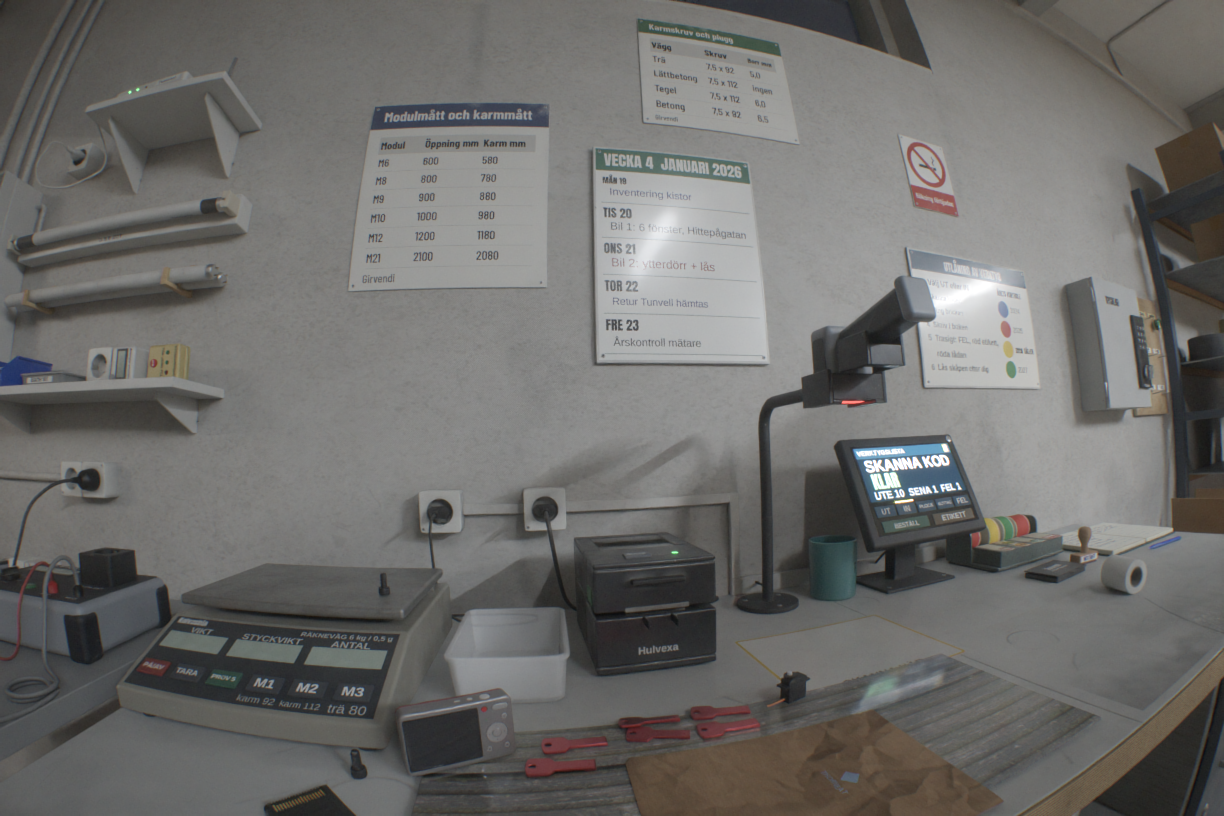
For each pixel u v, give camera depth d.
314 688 0.358
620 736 0.391
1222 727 0.302
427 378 0.794
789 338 0.919
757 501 0.879
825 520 0.901
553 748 0.366
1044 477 1.034
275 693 0.343
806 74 1.001
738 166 0.925
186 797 0.224
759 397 0.897
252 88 0.765
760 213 0.934
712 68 0.949
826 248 0.956
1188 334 1.310
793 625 0.661
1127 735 0.240
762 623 0.683
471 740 0.341
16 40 0.605
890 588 0.762
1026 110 1.183
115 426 0.668
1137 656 0.346
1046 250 1.115
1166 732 0.250
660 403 0.862
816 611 0.712
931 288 0.995
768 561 0.768
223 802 0.234
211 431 0.711
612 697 0.477
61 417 0.638
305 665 0.385
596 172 0.869
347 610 0.450
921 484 0.793
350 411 0.765
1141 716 0.253
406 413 0.782
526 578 0.794
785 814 0.266
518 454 0.811
